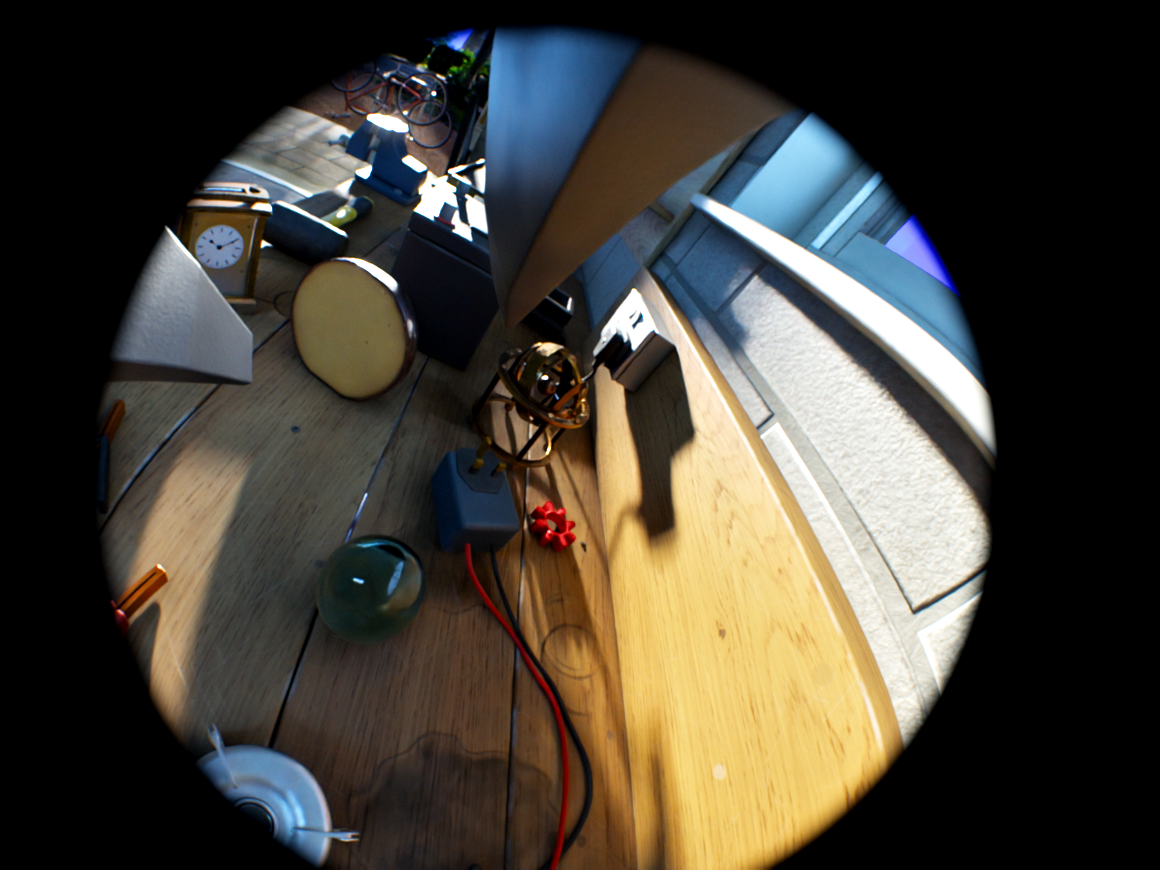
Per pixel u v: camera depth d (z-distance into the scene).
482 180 1.312
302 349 0.366
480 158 2.380
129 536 0.209
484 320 0.472
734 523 0.315
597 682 0.341
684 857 0.226
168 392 0.279
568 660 0.340
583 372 0.747
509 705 0.286
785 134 0.527
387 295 0.327
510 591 0.351
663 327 0.522
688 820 0.239
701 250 0.631
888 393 0.283
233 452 0.285
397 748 0.229
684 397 0.441
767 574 0.272
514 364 0.411
